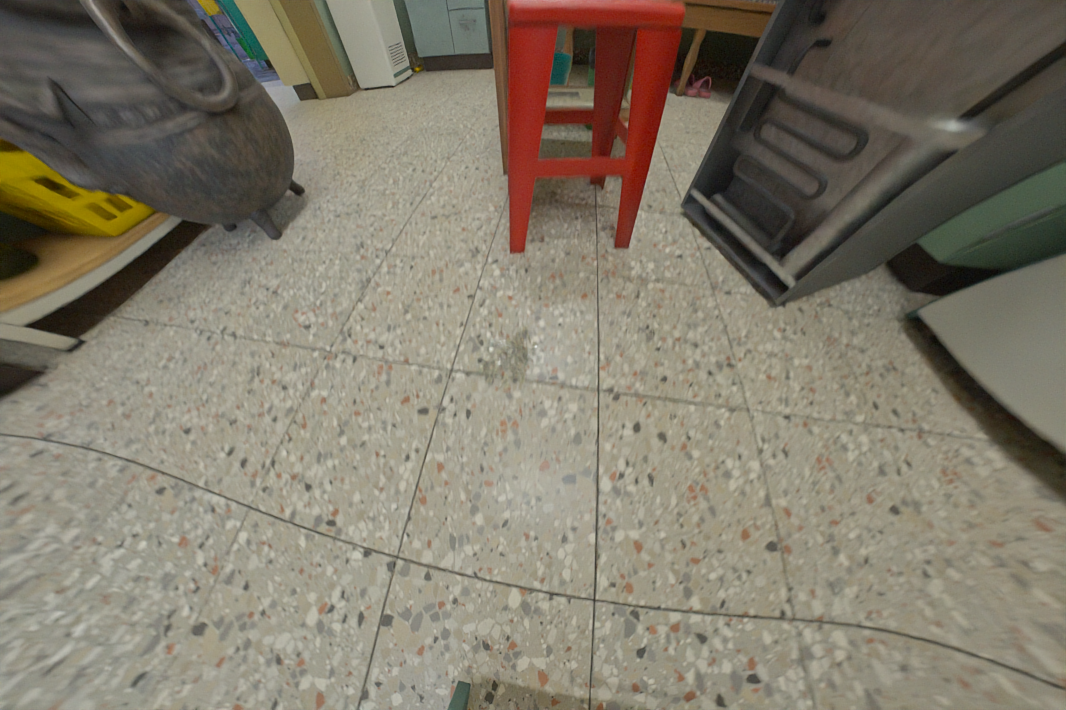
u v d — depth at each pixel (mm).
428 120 1166
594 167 476
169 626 279
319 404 444
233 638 275
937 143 265
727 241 658
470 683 264
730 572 311
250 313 562
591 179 787
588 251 637
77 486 366
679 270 600
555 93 787
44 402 450
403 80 1668
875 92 325
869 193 334
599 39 486
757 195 628
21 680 266
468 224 704
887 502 338
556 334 512
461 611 301
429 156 945
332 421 429
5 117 360
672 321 524
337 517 354
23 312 470
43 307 485
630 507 358
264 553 326
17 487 369
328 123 1256
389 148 1008
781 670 256
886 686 246
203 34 445
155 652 268
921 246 548
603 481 377
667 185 806
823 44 347
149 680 257
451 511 360
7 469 386
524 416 430
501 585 316
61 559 318
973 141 245
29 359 510
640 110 400
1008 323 369
